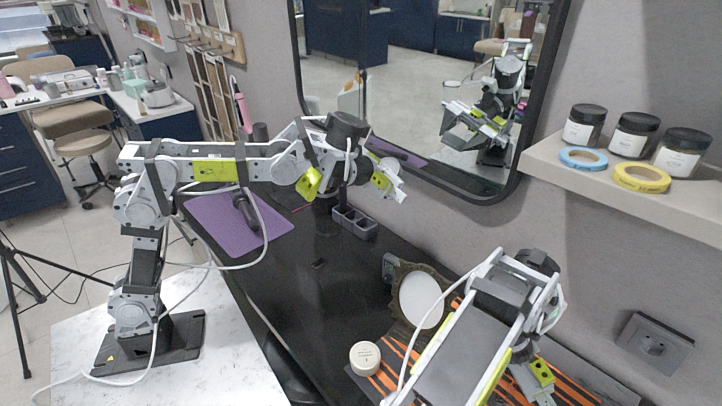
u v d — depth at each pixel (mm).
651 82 507
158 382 730
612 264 646
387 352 769
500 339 391
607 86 549
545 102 627
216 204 1235
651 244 586
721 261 525
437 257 1008
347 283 932
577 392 691
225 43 1479
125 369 744
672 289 588
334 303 881
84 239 2378
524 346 510
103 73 2468
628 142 497
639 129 484
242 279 953
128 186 578
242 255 1027
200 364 760
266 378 731
